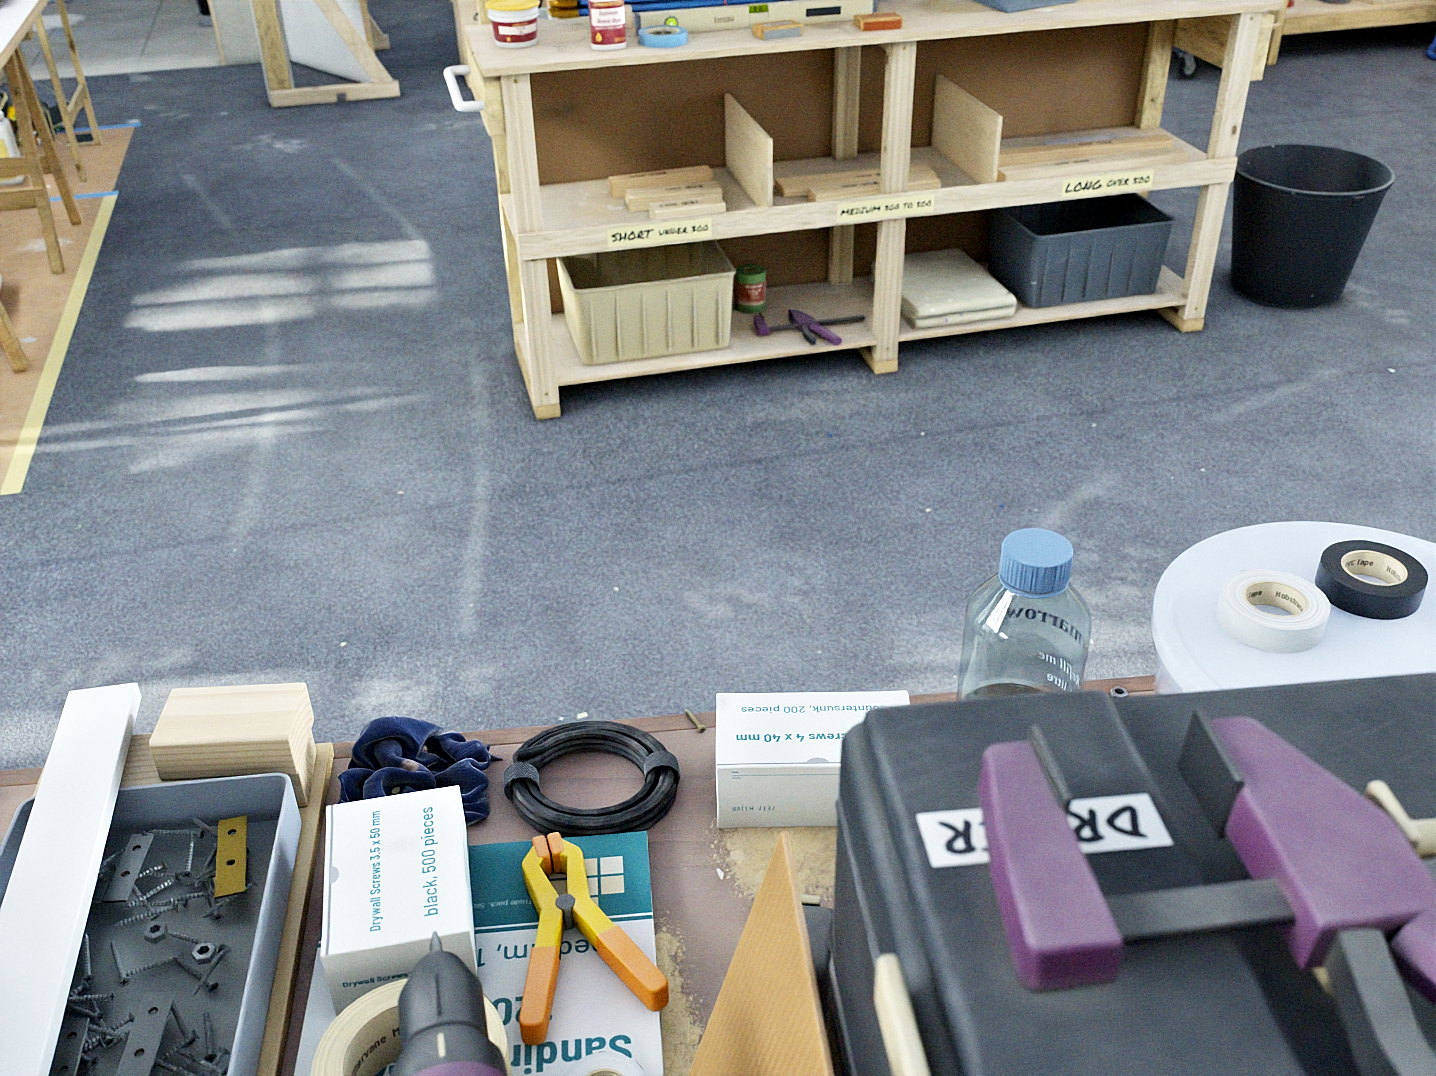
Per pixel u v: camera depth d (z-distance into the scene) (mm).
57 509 3212
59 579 2972
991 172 3503
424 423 3532
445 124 5685
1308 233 3867
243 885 931
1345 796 484
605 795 1055
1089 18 3306
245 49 6511
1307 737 575
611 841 998
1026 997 448
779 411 3554
